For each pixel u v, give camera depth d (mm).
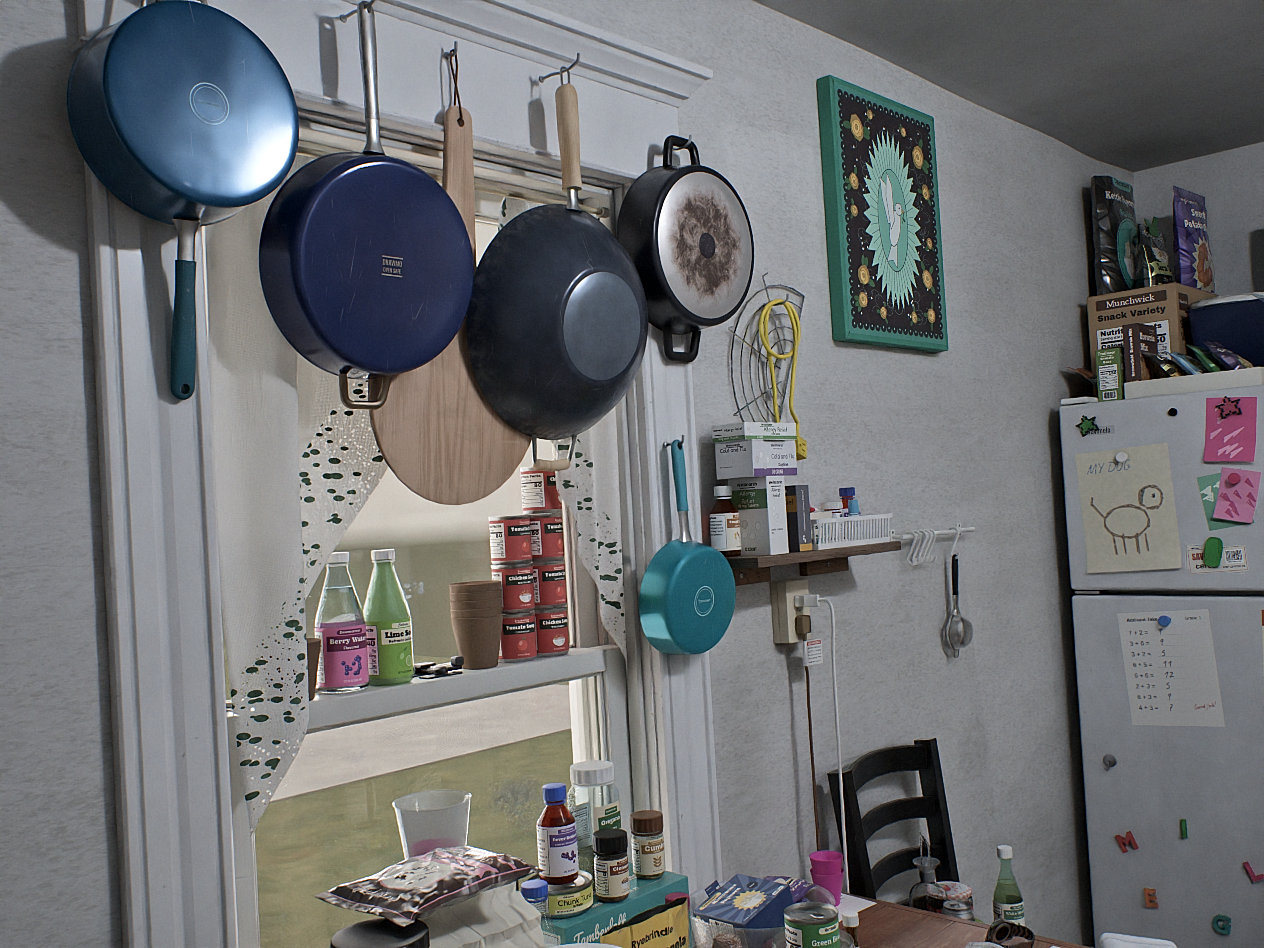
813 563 2208
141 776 1271
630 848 1903
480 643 1716
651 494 1891
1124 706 2876
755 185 2178
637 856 1599
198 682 1323
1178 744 2788
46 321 1244
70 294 1264
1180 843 2791
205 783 1322
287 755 1399
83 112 1215
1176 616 2783
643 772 1893
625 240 1839
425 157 1655
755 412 2137
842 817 2081
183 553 1319
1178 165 3505
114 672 1260
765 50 2226
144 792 1271
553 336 1620
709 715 1961
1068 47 2523
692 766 1931
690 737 1932
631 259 1766
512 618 1774
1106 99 2878
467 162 1627
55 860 1219
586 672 1854
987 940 1738
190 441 1332
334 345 1404
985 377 2806
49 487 1237
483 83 1679
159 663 1293
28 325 1231
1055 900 2916
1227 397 2692
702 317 1896
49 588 1231
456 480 1641
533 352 1622
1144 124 3099
